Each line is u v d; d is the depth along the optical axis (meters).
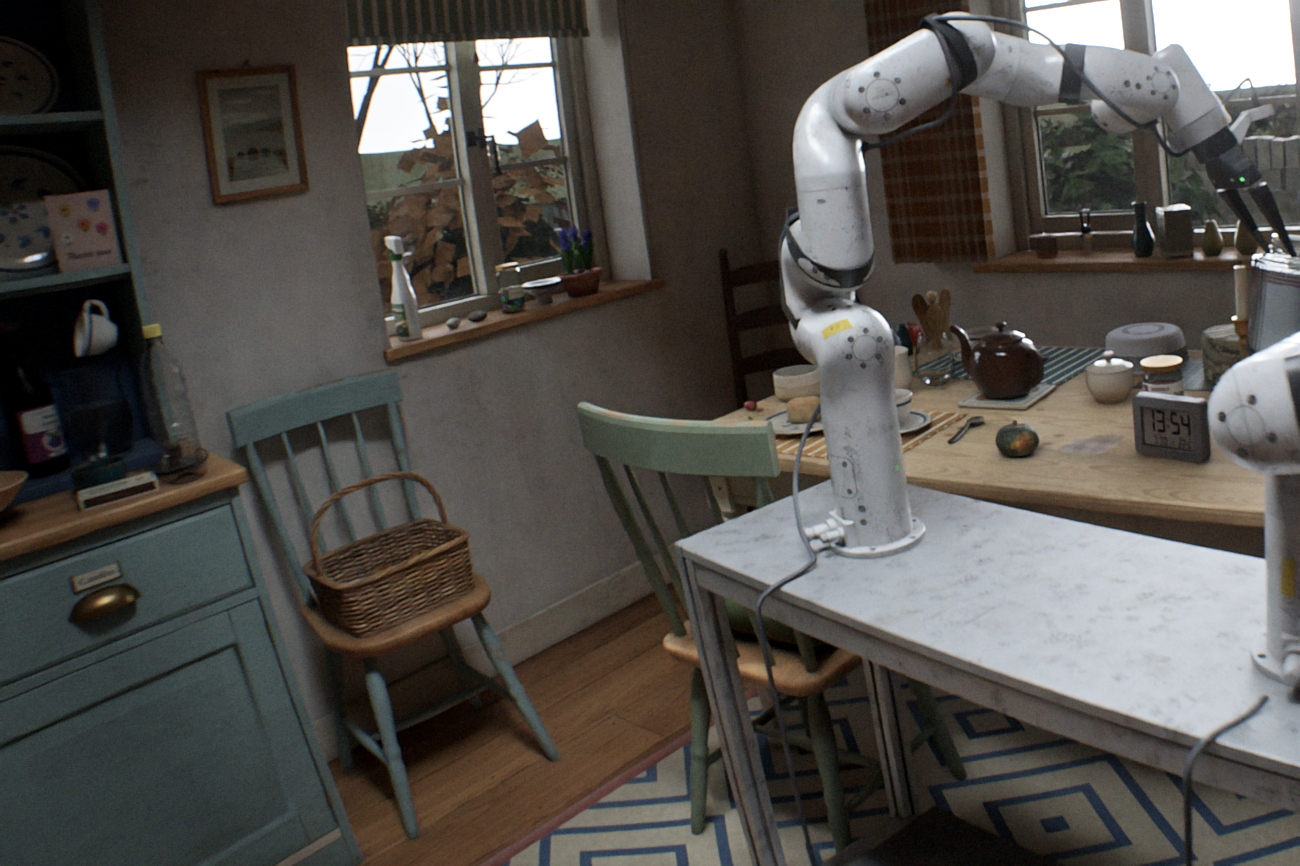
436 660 2.316
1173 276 2.685
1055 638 0.984
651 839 1.769
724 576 1.249
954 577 1.151
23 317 1.546
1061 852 1.669
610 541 2.851
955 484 1.604
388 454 2.251
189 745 1.425
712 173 3.244
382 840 1.736
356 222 2.190
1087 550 1.185
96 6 1.505
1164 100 1.237
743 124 3.367
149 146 1.749
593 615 2.757
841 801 1.609
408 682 2.222
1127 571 1.116
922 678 1.017
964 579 1.143
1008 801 1.841
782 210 3.362
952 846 1.391
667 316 3.075
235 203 1.920
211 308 1.870
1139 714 0.830
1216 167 1.344
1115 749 0.854
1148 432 1.609
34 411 1.466
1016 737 2.063
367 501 2.192
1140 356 2.093
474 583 2.009
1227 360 1.921
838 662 1.623
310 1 2.060
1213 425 0.792
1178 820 1.717
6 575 1.234
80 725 1.302
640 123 2.982
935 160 2.860
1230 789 0.776
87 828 1.305
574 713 2.265
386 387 2.157
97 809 1.315
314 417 2.027
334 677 1.930
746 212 3.379
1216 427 0.788
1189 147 1.334
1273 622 0.866
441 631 2.172
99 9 1.656
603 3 2.932
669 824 1.819
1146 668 0.905
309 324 2.080
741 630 1.705
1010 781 1.907
